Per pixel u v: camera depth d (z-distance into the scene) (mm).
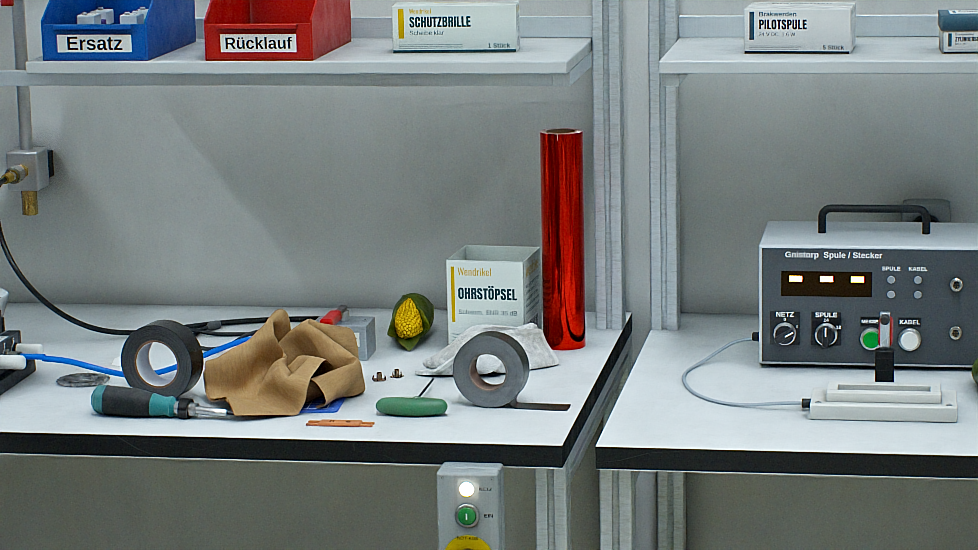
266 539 3944
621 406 3223
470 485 3026
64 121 3860
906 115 3646
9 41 3849
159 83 3466
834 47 3341
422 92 3758
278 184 3824
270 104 3801
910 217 3627
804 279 3369
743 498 3802
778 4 3406
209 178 3840
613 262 3636
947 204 3623
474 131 3757
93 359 3540
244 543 3951
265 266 3854
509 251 3610
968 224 3484
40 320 3798
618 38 3570
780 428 3101
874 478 3762
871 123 3656
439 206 3789
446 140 3767
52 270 3913
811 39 3345
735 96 3681
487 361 3372
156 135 3840
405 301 3601
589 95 3717
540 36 3618
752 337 3456
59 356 3563
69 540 4000
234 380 3286
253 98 3803
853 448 3005
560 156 3477
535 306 3578
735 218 3718
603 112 3595
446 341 3604
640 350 3782
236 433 3132
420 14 3444
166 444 3133
